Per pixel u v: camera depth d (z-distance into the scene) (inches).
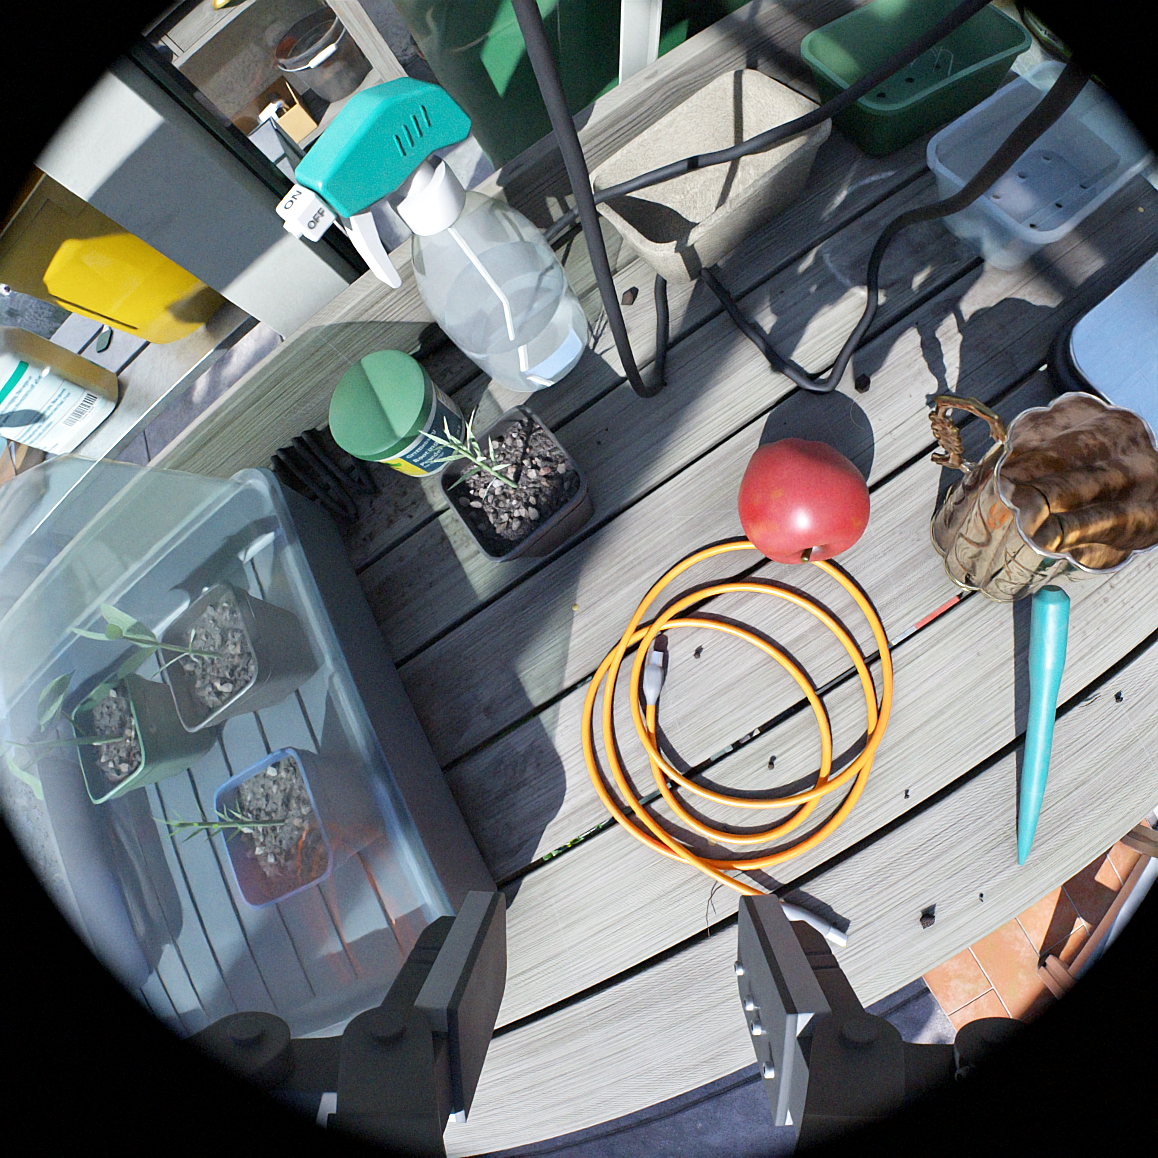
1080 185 12.95
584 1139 36.86
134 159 10.31
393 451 14.07
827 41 13.84
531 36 5.81
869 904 10.88
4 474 20.90
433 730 14.49
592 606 14.07
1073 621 11.00
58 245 13.44
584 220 8.21
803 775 11.87
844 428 13.34
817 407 13.64
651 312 15.55
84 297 15.51
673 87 14.49
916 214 9.75
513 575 14.88
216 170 11.53
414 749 13.18
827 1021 2.75
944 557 11.94
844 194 14.74
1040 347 12.42
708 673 12.93
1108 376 10.79
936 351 13.12
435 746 14.38
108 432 19.15
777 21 14.09
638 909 12.12
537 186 15.09
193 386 68.27
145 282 16.18
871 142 14.08
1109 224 12.49
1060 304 12.49
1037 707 9.23
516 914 12.82
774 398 14.03
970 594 11.97
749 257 15.11
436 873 10.77
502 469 13.31
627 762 12.97
